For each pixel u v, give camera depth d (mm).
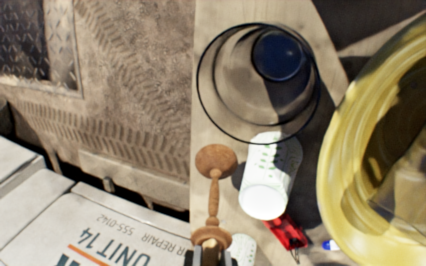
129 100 1435
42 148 2010
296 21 282
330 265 444
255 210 295
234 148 391
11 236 763
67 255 754
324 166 214
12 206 887
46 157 2049
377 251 264
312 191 382
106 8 1211
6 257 679
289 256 465
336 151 234
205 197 459
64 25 1337
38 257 719
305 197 391
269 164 293
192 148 417
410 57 196
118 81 1400
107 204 1006
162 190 1088
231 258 202
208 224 246
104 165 1148
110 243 830
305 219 411
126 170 1109
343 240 249
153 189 1105
